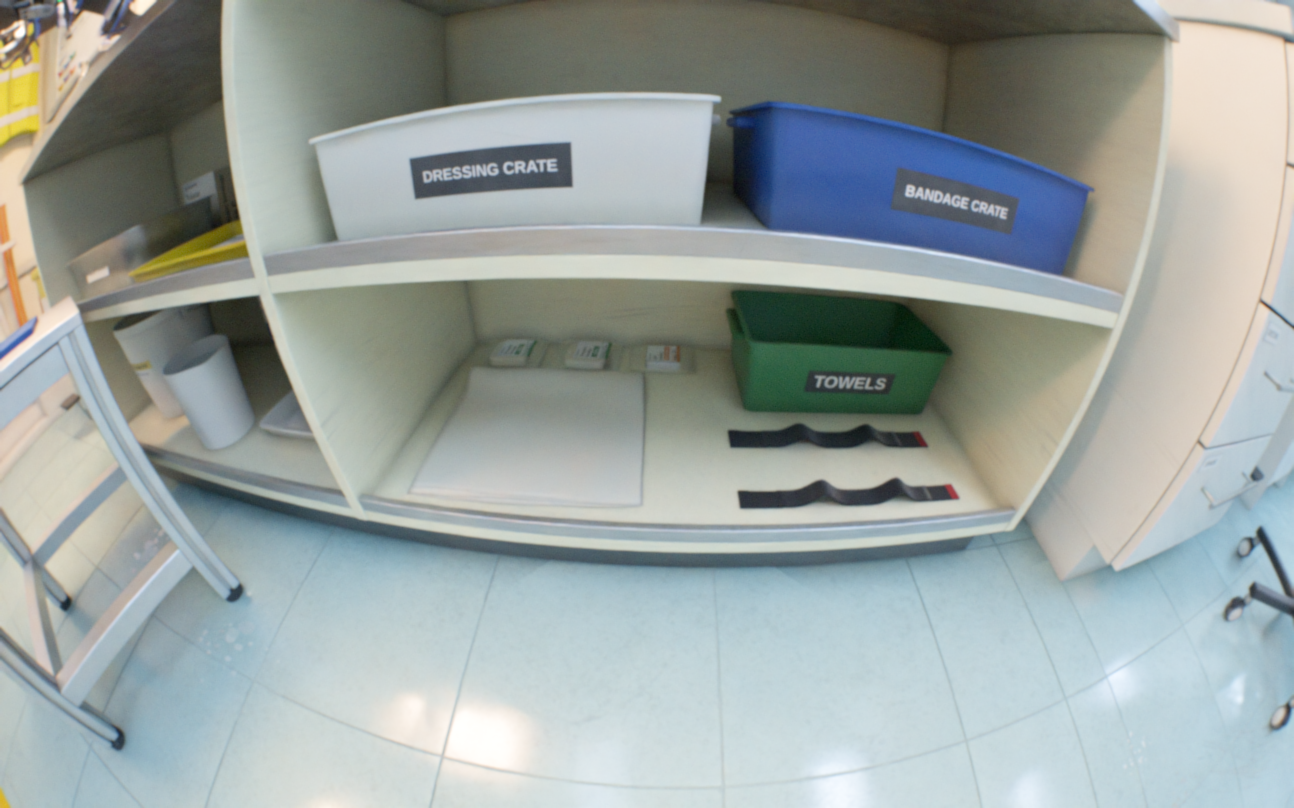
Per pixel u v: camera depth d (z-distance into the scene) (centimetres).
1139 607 37.3
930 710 36.3
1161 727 18.7
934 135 29.6
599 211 36.7
